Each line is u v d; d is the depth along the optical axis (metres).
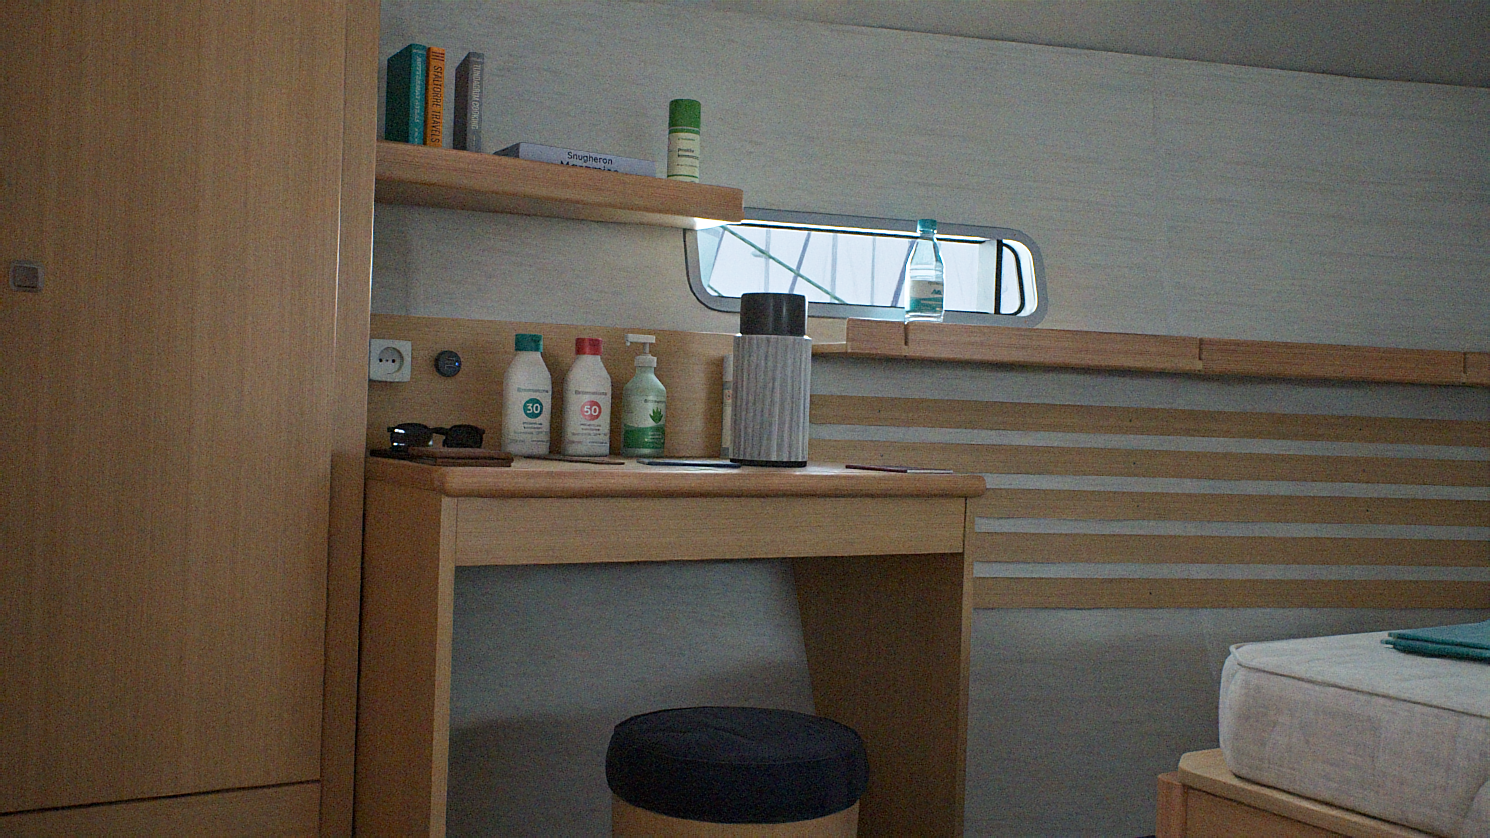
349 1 1.701
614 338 2.158
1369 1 2.423
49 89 1.514
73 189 1.528
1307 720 1.258
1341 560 2.527
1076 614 2.371
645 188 2.077
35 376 1.513
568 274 2.204
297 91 1.653
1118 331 2.483
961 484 1.854
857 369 2.356
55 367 1.524
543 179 1.991
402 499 1.612
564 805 1.989
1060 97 2.510
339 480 1.709
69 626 1.537
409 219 2.133
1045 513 2.395
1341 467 2.555
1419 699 1.175
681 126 2.154
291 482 1.660
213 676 1.619
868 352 2.183
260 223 1.634
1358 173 2.646
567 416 2.021
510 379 1.968
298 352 1.661
